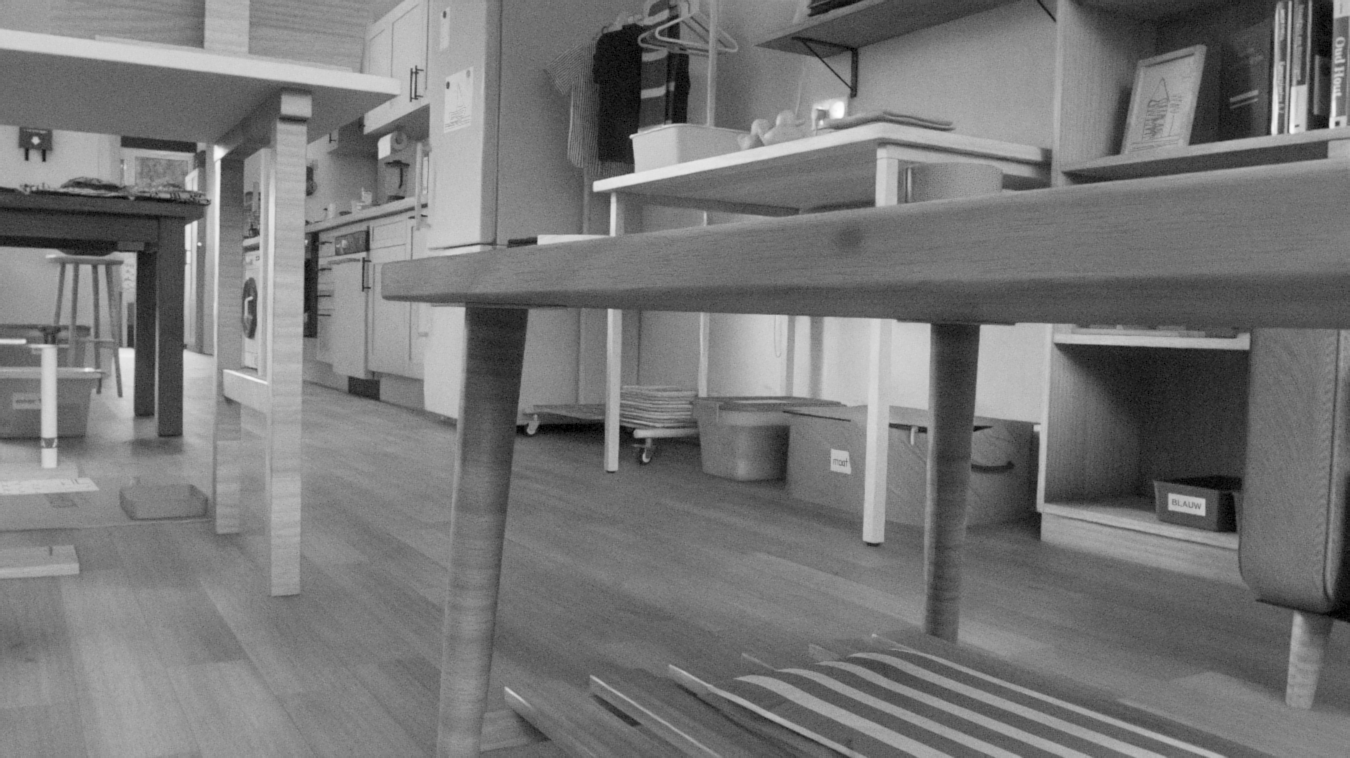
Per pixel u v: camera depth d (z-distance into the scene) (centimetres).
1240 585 191.9
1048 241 26.5
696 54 359.7
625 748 68.1
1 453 314.4
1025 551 218.1
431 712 119.5
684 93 382.9
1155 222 24.0
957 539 96.7
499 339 73.4
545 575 186.1
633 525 234.7
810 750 67.1
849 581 188.2
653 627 156.2
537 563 195.1
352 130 706.3
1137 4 224.2
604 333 427.9
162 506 221.5
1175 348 234.2
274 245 163.1
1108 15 229.8
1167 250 23.8
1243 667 143.4
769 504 267.8
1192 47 211.3
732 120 380.6
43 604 156.3
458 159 420.2
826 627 158.7
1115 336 213.5
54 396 178.0
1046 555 214.7
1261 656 148.5
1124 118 233.9
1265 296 24.7
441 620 156.2
